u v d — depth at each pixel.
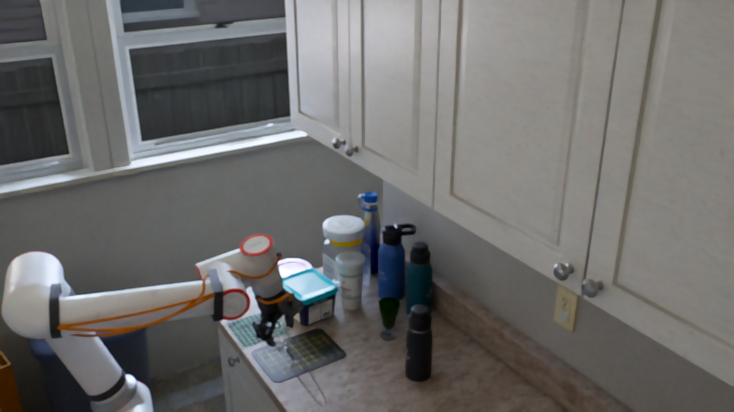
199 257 3.305
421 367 1.924
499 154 1.383
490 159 1.410
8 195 2.713
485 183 1.440
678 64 1.004
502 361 2.032
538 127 1.274
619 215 1.155
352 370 1.994
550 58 1.213
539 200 1.312
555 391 1.854
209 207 3.243
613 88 1.110
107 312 1.418
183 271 3.285
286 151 3.360
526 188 1.336
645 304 1.148
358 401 1.872
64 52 2.735
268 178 3.358
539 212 1.319
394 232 2.239
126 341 2.761
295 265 2.429
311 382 1.945
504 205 1.403
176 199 3.141
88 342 1.579
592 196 1.197
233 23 3.075
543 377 1.885
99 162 2.889
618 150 1.128
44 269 1.489
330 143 2.010
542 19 1.209
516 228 1.395
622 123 1.110
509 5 1.271
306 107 2.098
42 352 2.610
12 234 2.815
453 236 2.192
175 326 3.363
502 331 2.002
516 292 1.983
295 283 2.236
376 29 1.672
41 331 1.380
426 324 1.878
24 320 1.373
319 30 1.921
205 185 3.194
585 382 1.789
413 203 2.352
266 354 2.060
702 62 0.971
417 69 1.566
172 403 3.223
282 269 2.403
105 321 1.420
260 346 2.100
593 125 1.162
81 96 2.771
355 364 2.020
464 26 1.396
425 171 1.620
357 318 2.239
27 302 1.383
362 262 2.218
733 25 0.922
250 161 3.275
